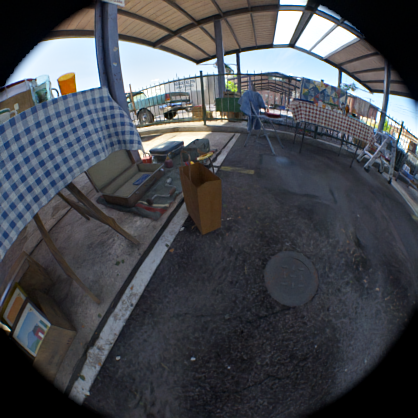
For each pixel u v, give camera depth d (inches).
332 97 49.62
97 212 18.07
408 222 19.68
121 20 47.47
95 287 20.71
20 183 5.65
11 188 4.72
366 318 9.67
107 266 24.67
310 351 10.28
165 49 159.43
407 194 33.03
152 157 56.56
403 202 28.69
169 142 68.77
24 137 4.88
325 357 8.36
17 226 5.57
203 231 29.77
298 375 7.74
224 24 106.38
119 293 20.49
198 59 261.40
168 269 24.57
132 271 24.35
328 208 32.93
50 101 5.89
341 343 8.90
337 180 44.60
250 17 81.22
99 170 40.59
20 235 30.29
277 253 25.22
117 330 15.12
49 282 17.89
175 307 19.16
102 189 41.10
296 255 24.10
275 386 7.40
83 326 13.96
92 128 11.47
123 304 18.95
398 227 20.60
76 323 14.00
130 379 8.69
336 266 20.17
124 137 15.22
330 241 24.91
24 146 5.19
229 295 20.32
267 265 23.60
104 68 32.21
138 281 22.62
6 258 19.15
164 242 29.40
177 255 26.84
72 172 11.23
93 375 7.12
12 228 4.95
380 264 15.99
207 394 7.90
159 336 15.29
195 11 67.21
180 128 111.88
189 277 23.27
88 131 11.22
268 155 62.51
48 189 8.78
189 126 108.44
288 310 16.71
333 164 57.19
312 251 24.09
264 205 35.99
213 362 12.15
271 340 13.61
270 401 5.38
